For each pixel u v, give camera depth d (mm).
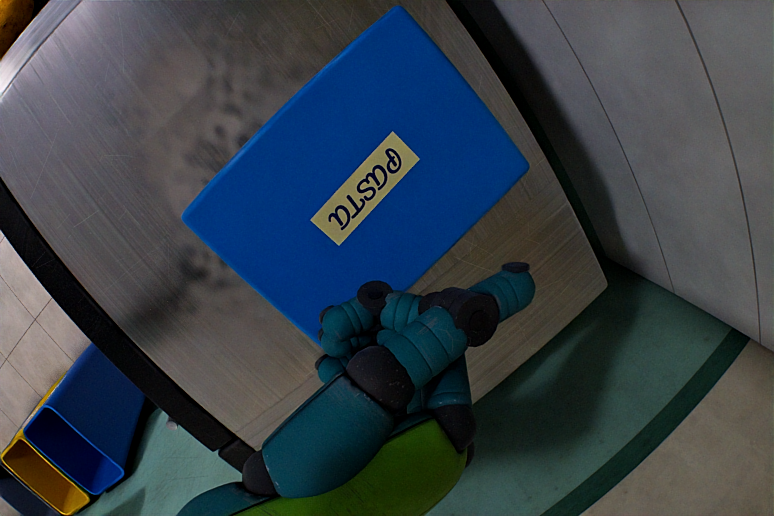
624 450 371
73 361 1382
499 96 295
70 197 256
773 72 166
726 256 321
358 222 230
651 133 332
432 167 230
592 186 509
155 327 292
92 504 1083
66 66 231
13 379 1343
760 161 220
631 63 295
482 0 428
